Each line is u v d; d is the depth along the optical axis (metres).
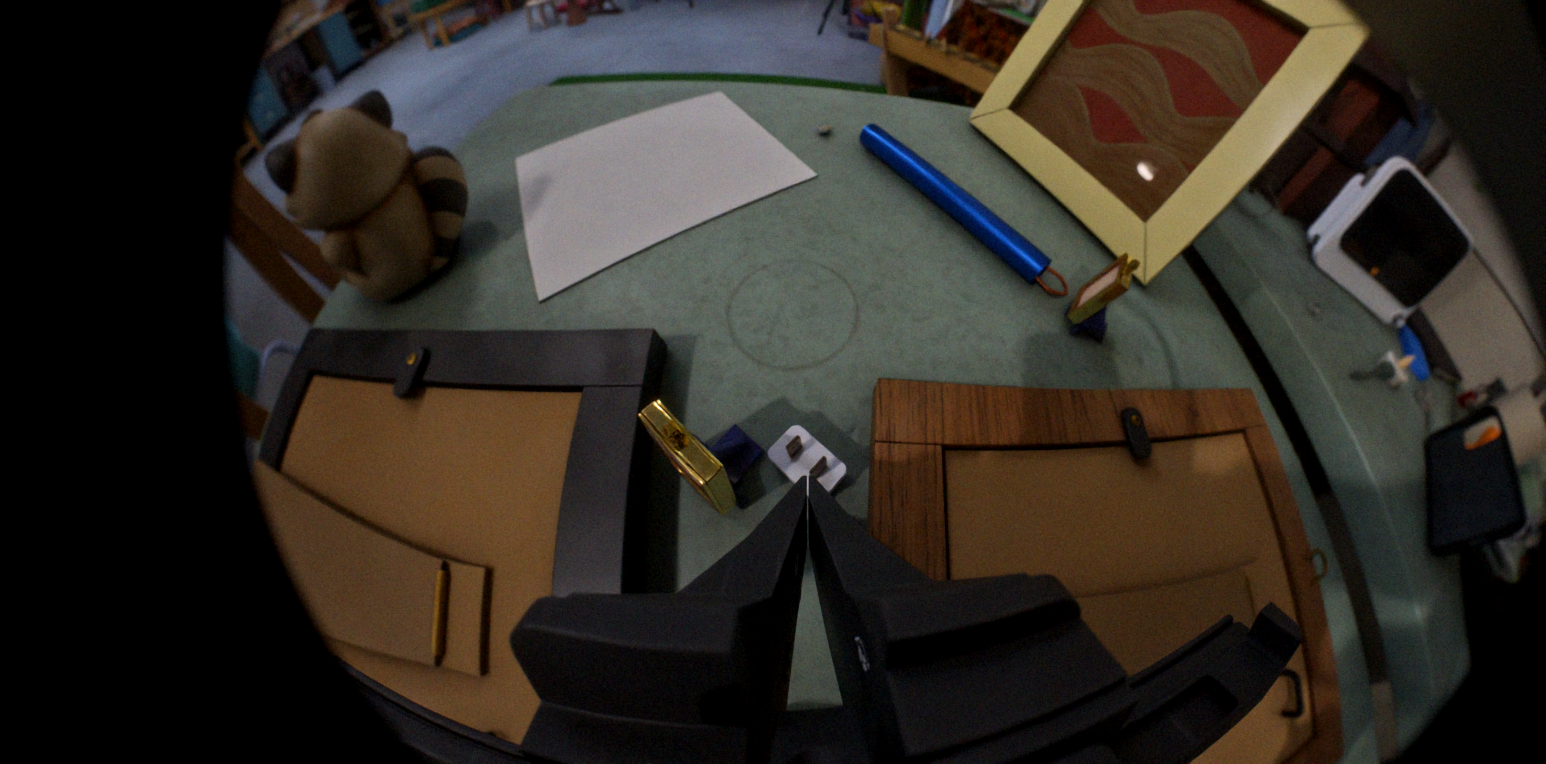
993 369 0.196
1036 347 0.212
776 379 0.168
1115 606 0.108
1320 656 0.087
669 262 0.195
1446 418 0.206
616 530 0.096
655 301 0.178
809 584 0.117
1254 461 0.166
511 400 0.112
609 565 0.088
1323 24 0.146
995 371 0.196
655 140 0.263
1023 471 0.146
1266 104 0.186
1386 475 0.141
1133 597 0.111
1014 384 0.193
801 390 0.167
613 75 1.928
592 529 0.094
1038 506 0.137
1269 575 0.122
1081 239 0.293
